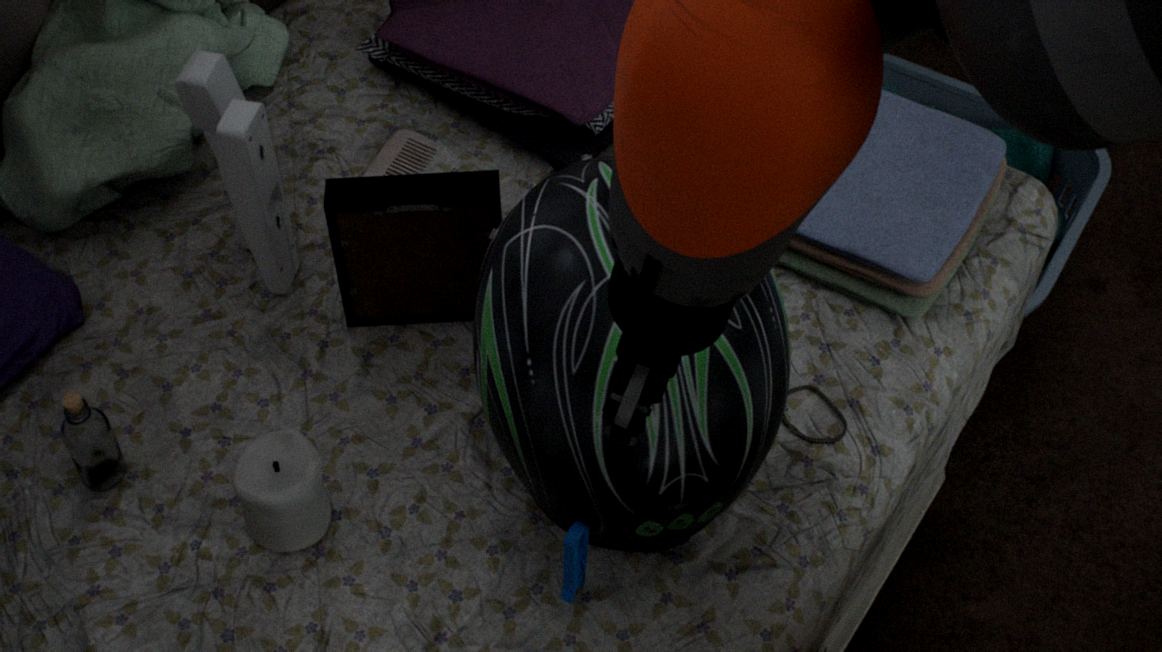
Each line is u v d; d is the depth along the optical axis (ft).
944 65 7.795
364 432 3.941
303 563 3.672
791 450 3.879
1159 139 7.375
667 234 2.270
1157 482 5.981
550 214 3.322
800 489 3.795
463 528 3.734
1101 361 6.414
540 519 3.750
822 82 1.955
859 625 5.565
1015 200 4.501
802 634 3.626
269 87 4.927
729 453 3.261
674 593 3.599
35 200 4.309
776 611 3.581
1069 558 5.748
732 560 3.657
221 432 3.952
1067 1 1.631
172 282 4.326
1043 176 6.261
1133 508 5.899
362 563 3.669
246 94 4.904
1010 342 5.050
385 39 4.720
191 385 4.063
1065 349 6.463
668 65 2.003
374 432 3.941
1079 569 5.714
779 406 3.368
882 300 4.153
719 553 3.672
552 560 3.668
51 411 4.013
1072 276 6.756
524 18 4.745
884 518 3.948
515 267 3.308
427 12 4.800
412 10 4.824
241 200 3.981
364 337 4.169
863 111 2.080
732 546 3.684
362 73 4.969
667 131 2.072
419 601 3.604
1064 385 6.328
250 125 3.803
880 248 4.104
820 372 4.055
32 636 3.548
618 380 2.795
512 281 3.299
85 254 4.411
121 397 4.042
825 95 1.968
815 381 4.034
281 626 3.555
